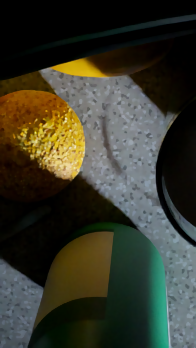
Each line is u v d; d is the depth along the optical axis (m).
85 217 0.513
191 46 0.472
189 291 0.525
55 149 0.463
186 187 0.366
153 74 0.479
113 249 0.463
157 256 0.497
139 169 0.500
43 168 0.465
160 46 0.420
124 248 0.468
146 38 0.050
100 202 0.509
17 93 0.472
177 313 0.531
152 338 0.386
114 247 0.466
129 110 0.487
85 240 0.479
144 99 0.485
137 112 0.488
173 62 0.476
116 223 0.503
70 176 0.479
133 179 0.502
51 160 0.464
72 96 0.487
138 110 0.487
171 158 0.361
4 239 0.515
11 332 0.544
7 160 0.465
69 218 0.513
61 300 0.409
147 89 0.482
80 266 0.442
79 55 0.053
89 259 0.448
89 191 0.507
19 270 0.528
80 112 0.490
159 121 0.489
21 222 0.513
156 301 0.432
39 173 0.467
